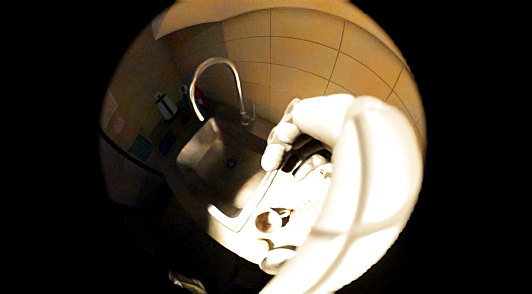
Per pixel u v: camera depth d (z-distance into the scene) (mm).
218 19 123
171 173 364
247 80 367
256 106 476
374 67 76
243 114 445
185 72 506
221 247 696
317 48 149
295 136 50
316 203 293
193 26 154
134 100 262
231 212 349
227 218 282
